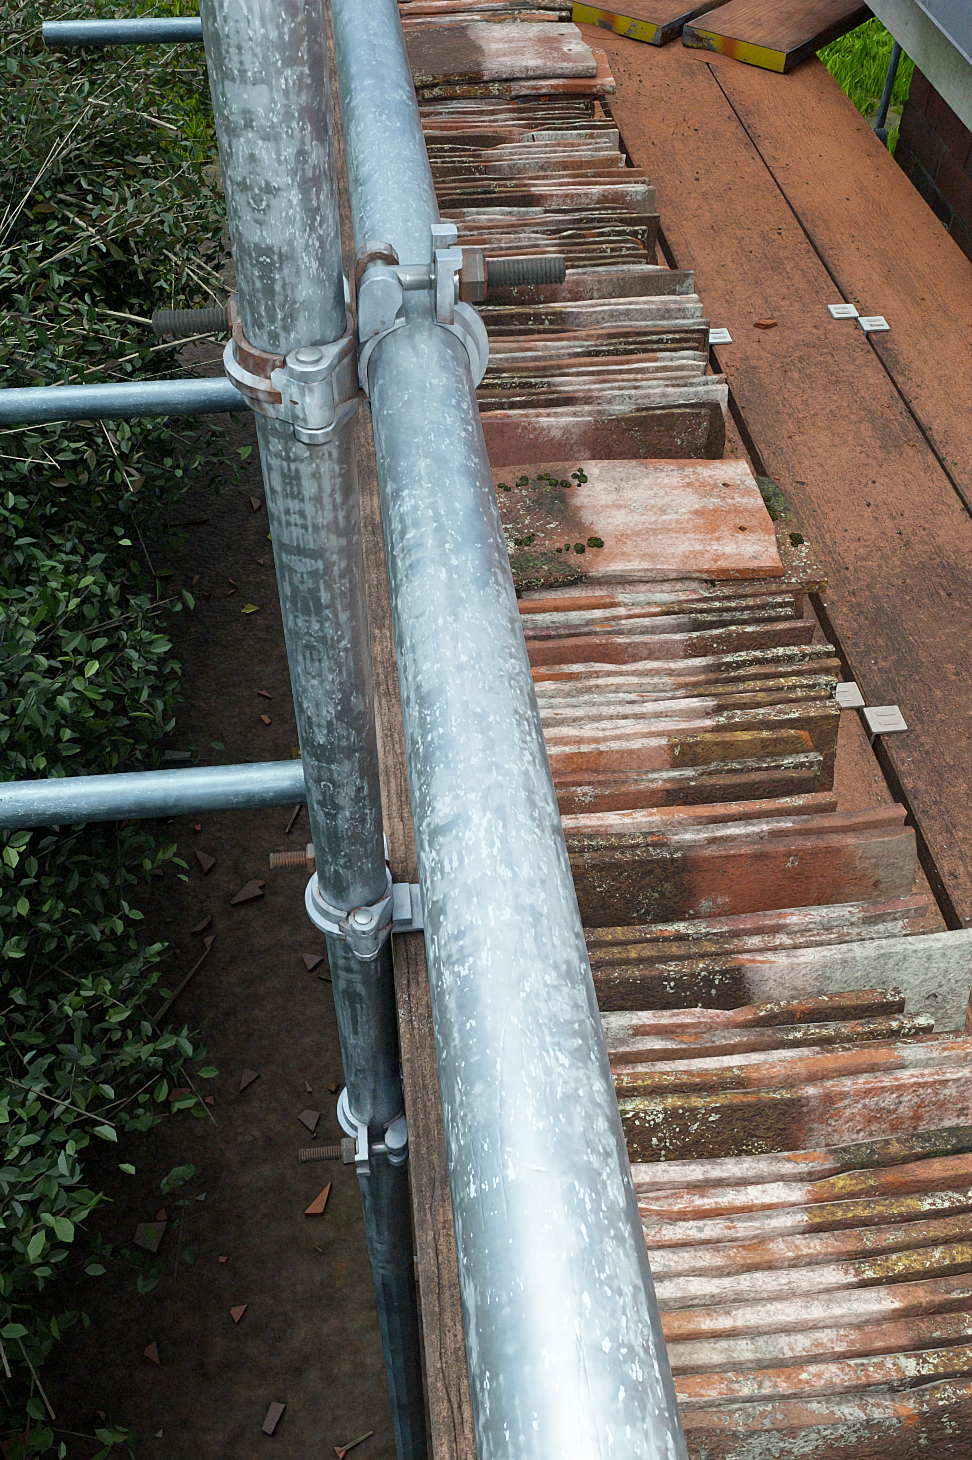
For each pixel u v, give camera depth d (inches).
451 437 21.46
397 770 41.96
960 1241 27.44
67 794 52.74
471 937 14.87
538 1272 12.23
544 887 15.37
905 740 53.07
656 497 43.84
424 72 65.17
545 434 47.36
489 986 14.37
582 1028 14.22
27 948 122.59
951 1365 25.62
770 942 32.21
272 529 27.18
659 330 51.27
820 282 77.97
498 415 47.53
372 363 23.93
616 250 55.90
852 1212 27.56
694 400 48.24
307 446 25.12
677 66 99.88
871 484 64.65
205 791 53.17
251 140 20.90
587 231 56.88
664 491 44.11
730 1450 25.11
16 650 106.96
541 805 16.38
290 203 21.65
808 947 32.27
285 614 28.82
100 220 127.81
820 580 42.24
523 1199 12.71
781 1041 30.43
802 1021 31.18
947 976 32.63
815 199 85.22
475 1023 14.16
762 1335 26.08
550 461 47.81
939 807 50.72
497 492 44.03
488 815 15.94
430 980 15.27
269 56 19.96
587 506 43.45
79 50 190.10
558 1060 13.74
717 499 43.87
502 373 49.49
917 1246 27.25
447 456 21.04
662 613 40.23
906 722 53.75
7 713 108.19
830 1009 31.04
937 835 49.79
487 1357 12.07
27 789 52.78
